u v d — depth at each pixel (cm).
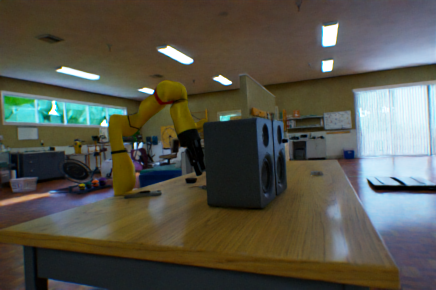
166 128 1272.5
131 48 599.1
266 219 55.8
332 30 543.9
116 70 766.4
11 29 472.4
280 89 1087.8
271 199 70.7
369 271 34.2
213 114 1191.2
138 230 53.5
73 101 965.7
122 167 111.1
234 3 427.0
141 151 894.6
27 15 426.9
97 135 1061.5
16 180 624.6
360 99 984.5
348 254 37.6
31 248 60.3
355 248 39.4
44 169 799.0
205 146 68.5
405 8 479.8
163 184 111.5
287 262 37.8
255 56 710.8
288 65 820.6
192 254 42.9
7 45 542.0
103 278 54.2
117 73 798.6
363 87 984.2
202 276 46.5
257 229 50.0
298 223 52.1
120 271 52.7
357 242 41.5
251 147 63.3
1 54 589.6
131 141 1141.1
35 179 646.2
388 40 645.4
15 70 711.2
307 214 57.6
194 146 90.4
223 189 66.7
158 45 590.4
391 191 417.9
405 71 938.0
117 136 111.8
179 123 95.4
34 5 398.8
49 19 444.2
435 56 815.4
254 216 58.4
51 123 881.4
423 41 668.0
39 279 61.3
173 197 83.8
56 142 896.5
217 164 67.2
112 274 53.4
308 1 434.4
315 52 706.4
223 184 66.7
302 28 542.7
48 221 64.1
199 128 99.4
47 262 59.6
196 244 44.4
